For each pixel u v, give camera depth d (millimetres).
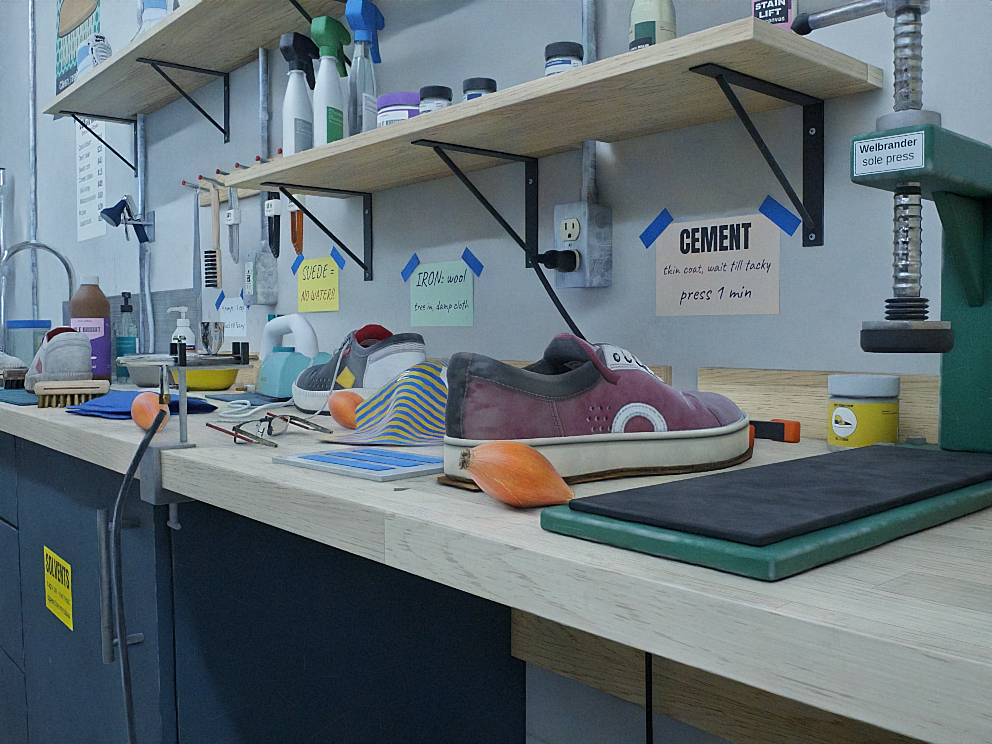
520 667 1308
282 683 1058
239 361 927
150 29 1726
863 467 618
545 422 650
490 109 985
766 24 748
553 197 1241
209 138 2074
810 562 420
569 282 1156
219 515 1001
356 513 601
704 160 1052
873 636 334
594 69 869
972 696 306
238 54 1849
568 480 666
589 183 1163
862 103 904
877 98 892
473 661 1250
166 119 2267
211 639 999
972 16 819
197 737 991
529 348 1287
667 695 1081
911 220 627
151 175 2353
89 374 1520
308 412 1238
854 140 633
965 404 729
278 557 1050
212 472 773
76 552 1174
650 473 699
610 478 682
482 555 504
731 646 381
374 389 1102
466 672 1242
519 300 1300
